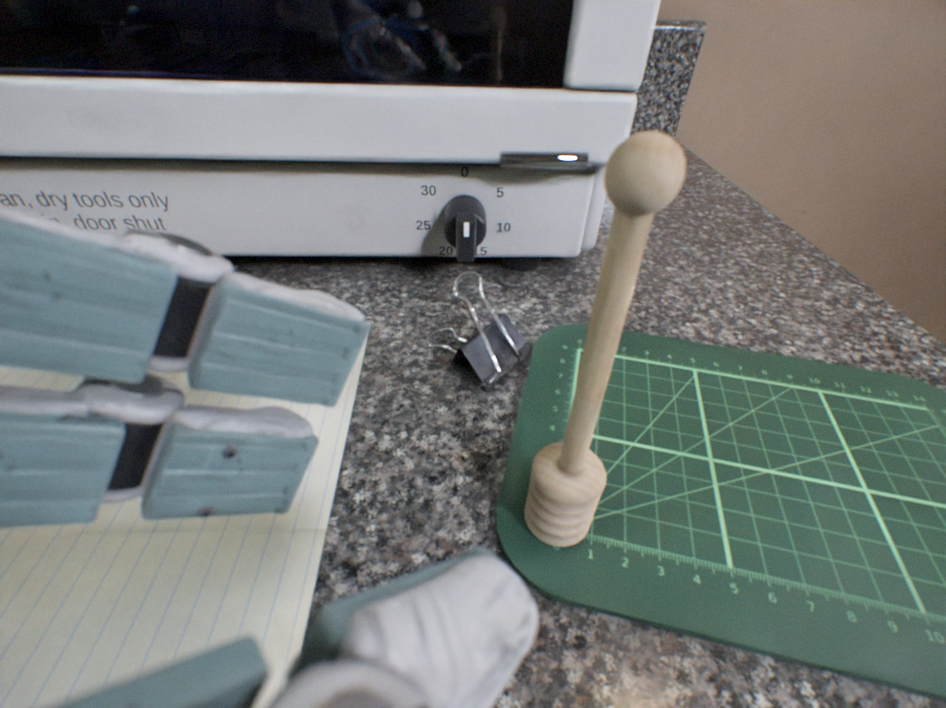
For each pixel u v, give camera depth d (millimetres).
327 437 168
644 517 144
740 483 155
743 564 133
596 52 179
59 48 322
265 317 72
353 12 341
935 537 142
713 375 196
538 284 255
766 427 174
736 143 516
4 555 132
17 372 188
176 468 76
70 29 339
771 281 265
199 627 119
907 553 137
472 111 191
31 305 55
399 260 271
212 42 348
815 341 223
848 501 151
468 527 143
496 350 193
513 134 197
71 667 111
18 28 292
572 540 134
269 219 229
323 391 85
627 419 175
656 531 140
